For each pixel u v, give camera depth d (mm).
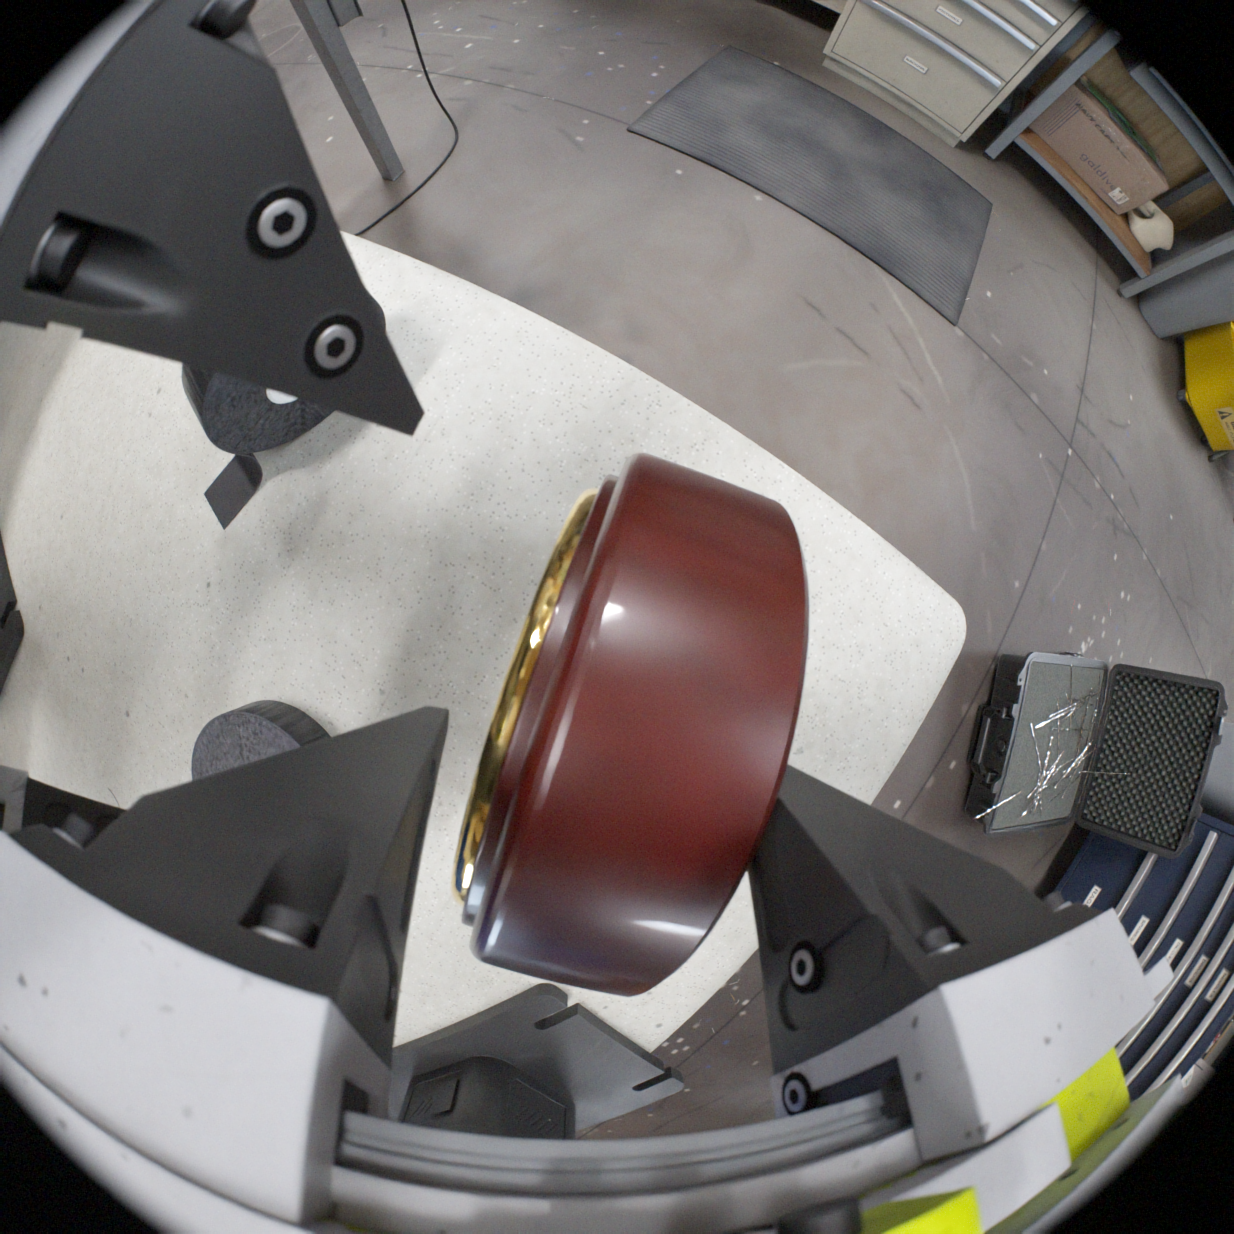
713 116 905
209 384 133
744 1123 1070
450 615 218
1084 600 1002
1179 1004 314
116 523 210
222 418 153
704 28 886
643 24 882
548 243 929
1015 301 956
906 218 930
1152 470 992
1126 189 609
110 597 212
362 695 219
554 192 921
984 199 927
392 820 56
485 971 228
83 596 212
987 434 972
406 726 81
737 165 916
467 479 216
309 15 337
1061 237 945
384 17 845
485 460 215
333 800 56
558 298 937
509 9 863
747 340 951
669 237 934
